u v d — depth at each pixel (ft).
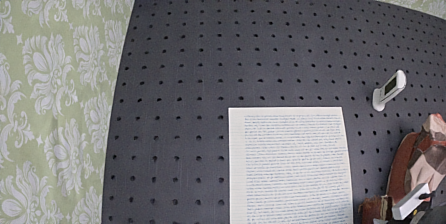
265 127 2.090
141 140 2.098
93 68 1.847
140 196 1.928
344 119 2.080
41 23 1.148
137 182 1.970
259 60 2.327
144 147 2.075
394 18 2.527
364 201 1.806
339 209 1.803
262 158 1.998
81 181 1.622
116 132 2.133
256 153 2.015
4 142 0.900
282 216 1.822
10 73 0.940
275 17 2.519
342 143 2.002
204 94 2.224
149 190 1.944
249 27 2.477
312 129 2.062
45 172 1.216
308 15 2.525
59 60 1.374
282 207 1.848
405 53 2.326
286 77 2.252
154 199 1.955
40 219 1.103
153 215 1.870
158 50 2.421
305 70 2.272
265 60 2.325
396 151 1.936
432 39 2.412
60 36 1.360
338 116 2.092
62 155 1.410
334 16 2.520
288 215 1.821
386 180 1.850
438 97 2.105
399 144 1.957
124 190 1.949
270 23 2.523
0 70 0.866
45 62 1.229
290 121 2.098
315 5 2.583
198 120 2.140
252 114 2.136
